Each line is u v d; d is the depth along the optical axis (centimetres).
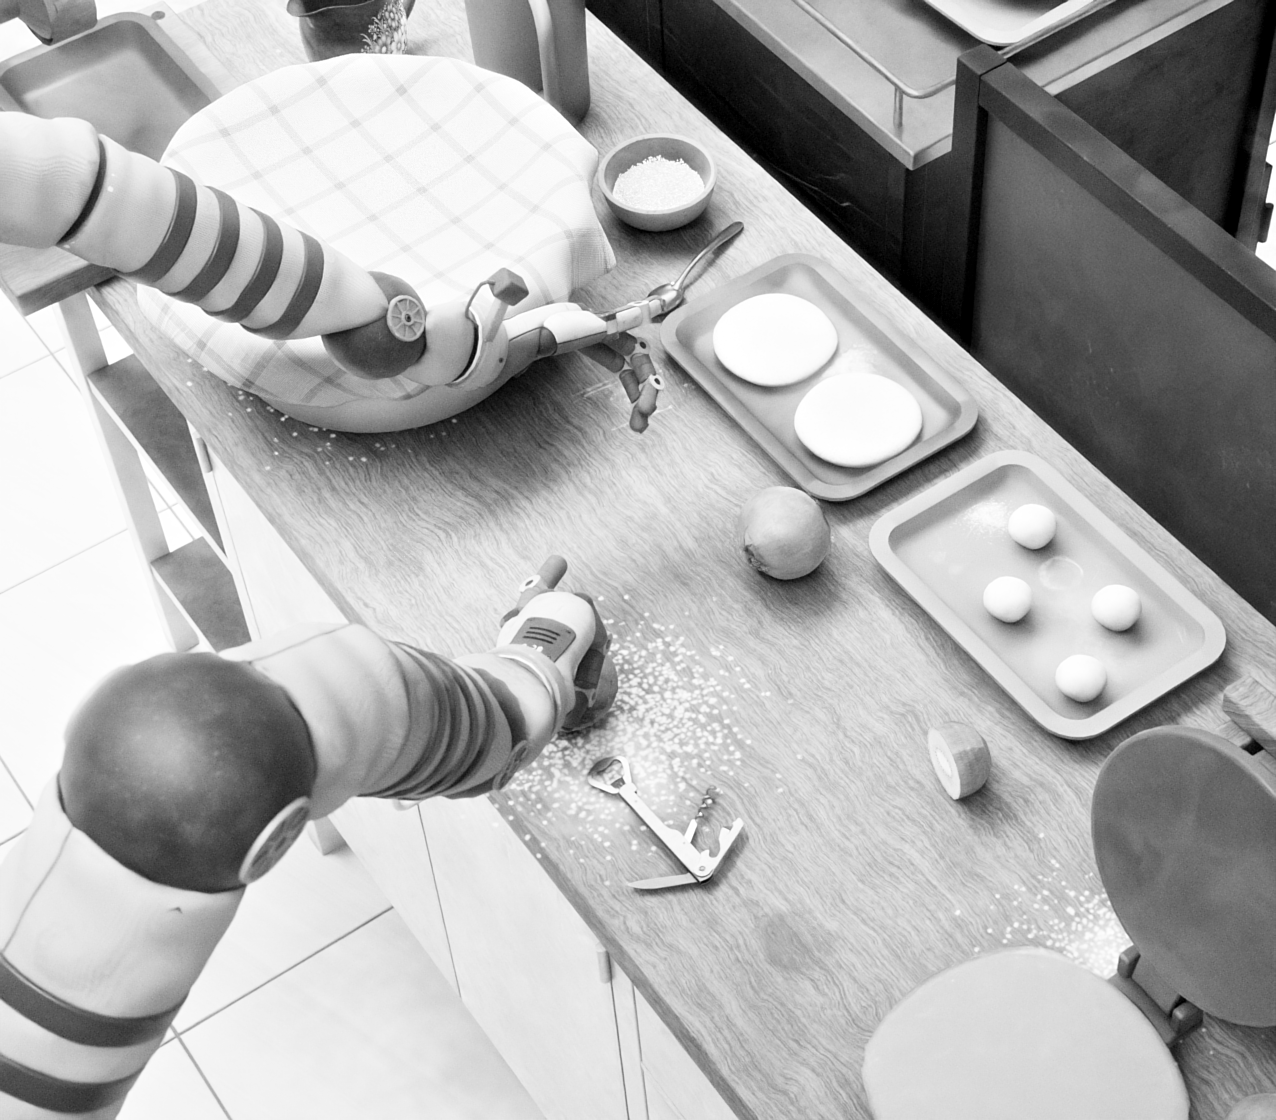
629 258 218.8
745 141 236.6
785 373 206.9
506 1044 241.9
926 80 216.5
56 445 325.5
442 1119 260.6
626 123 230.3
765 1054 168.4
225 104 212.0
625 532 198.6
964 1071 163.1
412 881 242.7
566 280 199.0
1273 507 194.6
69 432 326.8
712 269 217.3
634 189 221.4
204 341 195.7
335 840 281.5
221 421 208.9
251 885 280.4
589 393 208.7
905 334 208.2
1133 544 192.4
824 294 213.5
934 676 187.8
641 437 205.1
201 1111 262.9
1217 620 187.2
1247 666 186.8
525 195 204.1
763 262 217.5
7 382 333.3
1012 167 203.0
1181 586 189.5
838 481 200.6
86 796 100.3
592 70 235.4
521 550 198.1
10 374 334.6
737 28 227.0
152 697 100.3
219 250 162.7
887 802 180.8
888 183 216.4
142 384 262.2
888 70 210.3
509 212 203.8
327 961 273.5
